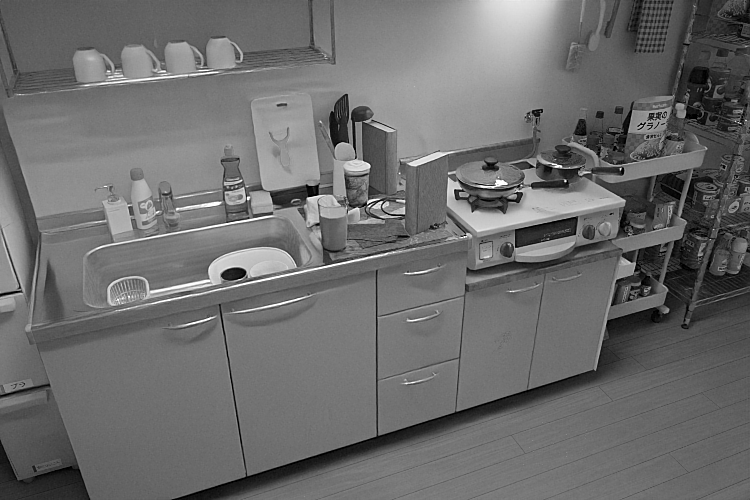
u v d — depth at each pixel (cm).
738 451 215.5
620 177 223.9
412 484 204.8
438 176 183.2
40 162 182.5
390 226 188.6
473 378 216.7
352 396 198.9
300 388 189.1
